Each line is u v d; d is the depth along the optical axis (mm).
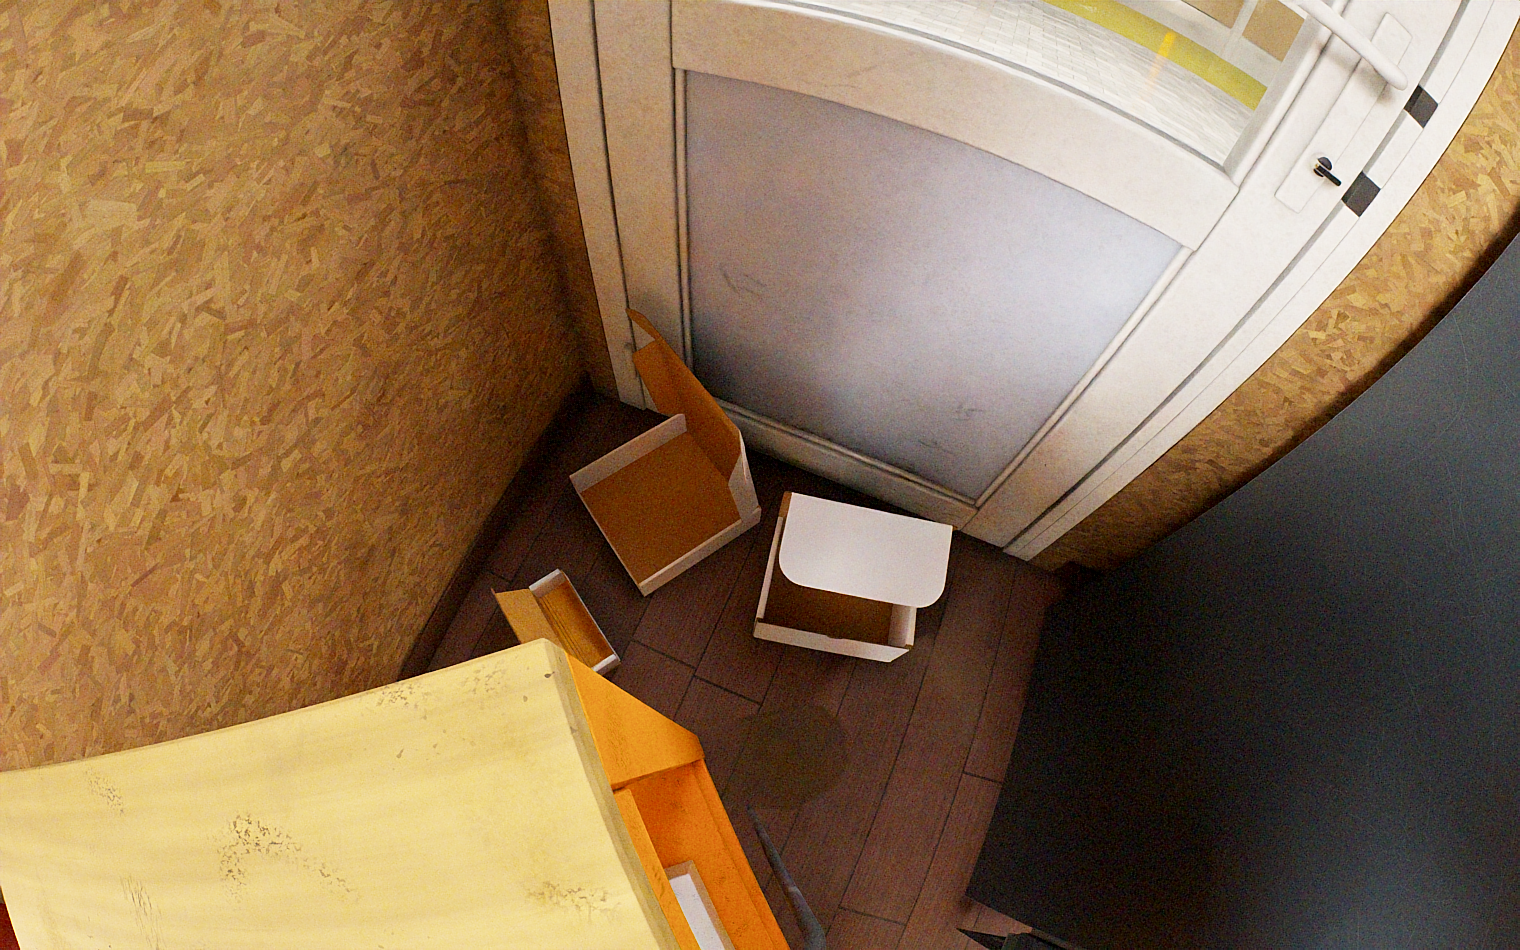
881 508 1107
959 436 875
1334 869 202
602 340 1001
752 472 1119
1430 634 212
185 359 311
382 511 664
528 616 867
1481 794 108
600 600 971
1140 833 452
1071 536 945
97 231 180
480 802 104
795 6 426
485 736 111
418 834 97
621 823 114
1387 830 175
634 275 820
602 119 595
